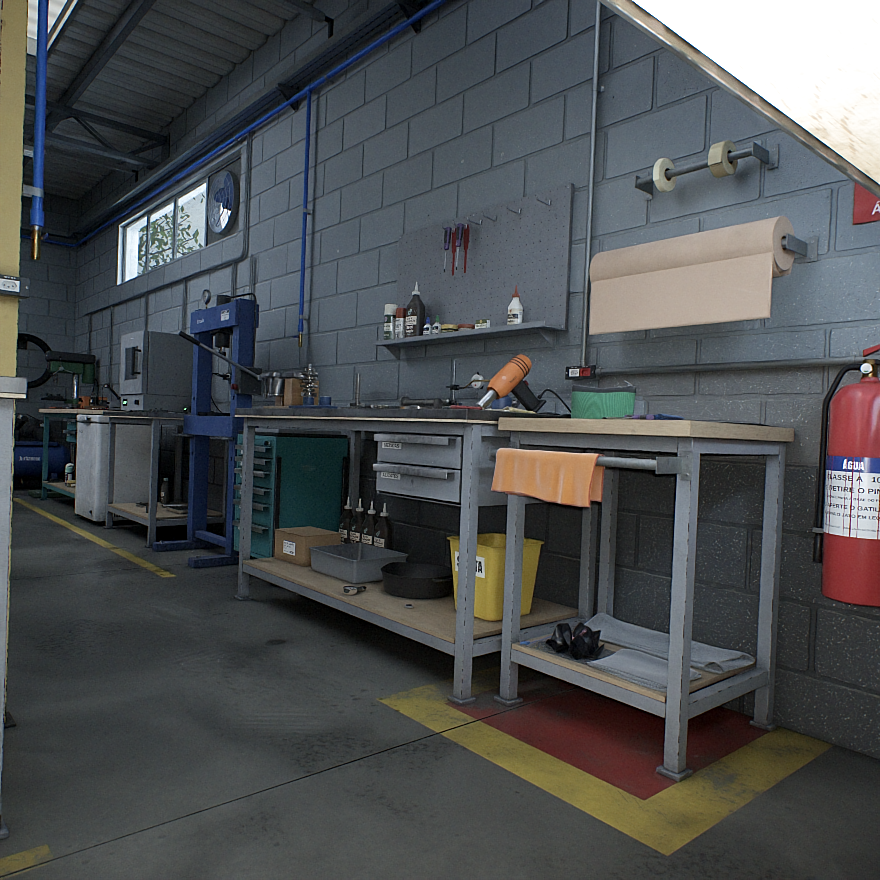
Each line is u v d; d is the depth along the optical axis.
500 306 2.963
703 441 1.751
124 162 6.987
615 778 1.717
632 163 2.507
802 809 1.607
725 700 1.877
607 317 2.360
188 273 5.655
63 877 1.266
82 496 5.620
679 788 1.680
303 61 4.050
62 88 5.471
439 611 2.501
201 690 2.174
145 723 1.921
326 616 3.082
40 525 5.311
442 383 3.266
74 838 1.384
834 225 1.998
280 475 3.528
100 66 4.904
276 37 4.590
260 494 3.559
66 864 1.303
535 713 2.099
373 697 2.174
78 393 7.401
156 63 5.029
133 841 1.382
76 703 2.037
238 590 3.329
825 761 1.857
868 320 1.927
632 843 1.444
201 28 4.559
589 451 2.544
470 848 1.404
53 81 5.395
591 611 2.555
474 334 2.915
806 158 2.057
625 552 2.496
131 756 1.730
